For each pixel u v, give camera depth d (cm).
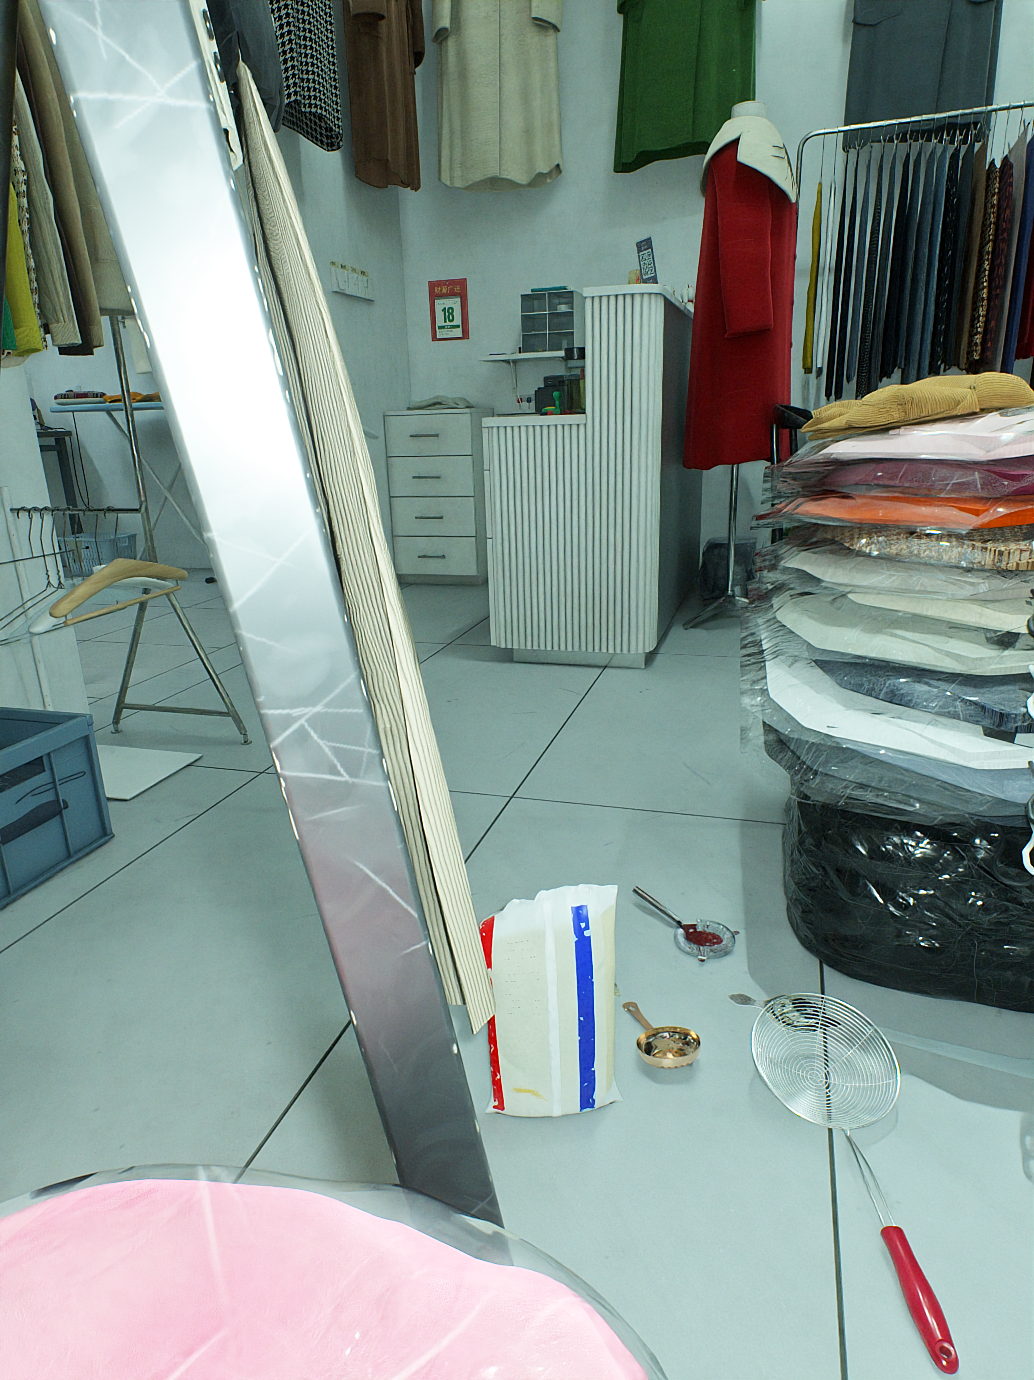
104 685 273.5
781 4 339.7
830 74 341.5
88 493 500.6
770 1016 105.4
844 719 105.9
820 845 117.5
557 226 386.0
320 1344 20.1
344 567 65.5
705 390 285.2
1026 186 297.1
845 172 310.6
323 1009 119.3
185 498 482.7
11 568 213.0
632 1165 93.1
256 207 62.9
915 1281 77.7
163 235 19.7
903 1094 101.5
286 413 21.4
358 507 62.6
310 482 22.1
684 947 128.0
